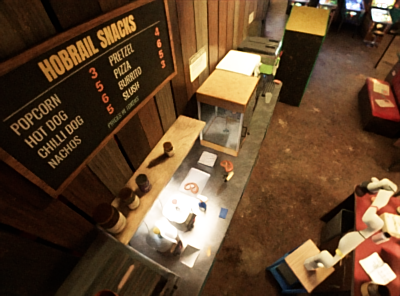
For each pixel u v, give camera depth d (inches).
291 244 88.59
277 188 108.34
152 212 66.84
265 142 130.31
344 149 122.93
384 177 107.47
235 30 88.03
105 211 36.96
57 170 29.63
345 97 158.74
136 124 46.66
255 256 86.47
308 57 120.30
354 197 65.95
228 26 78.71
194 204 68.19
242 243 90.72
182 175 76.03
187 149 56.25
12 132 22.09
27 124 23.48
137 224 42.91
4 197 23.87
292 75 134.37
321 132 133.69
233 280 80.59
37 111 24.17
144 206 45.70
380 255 52.09
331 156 119.97
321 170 113.84
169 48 46.66
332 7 232.59
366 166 113.36
